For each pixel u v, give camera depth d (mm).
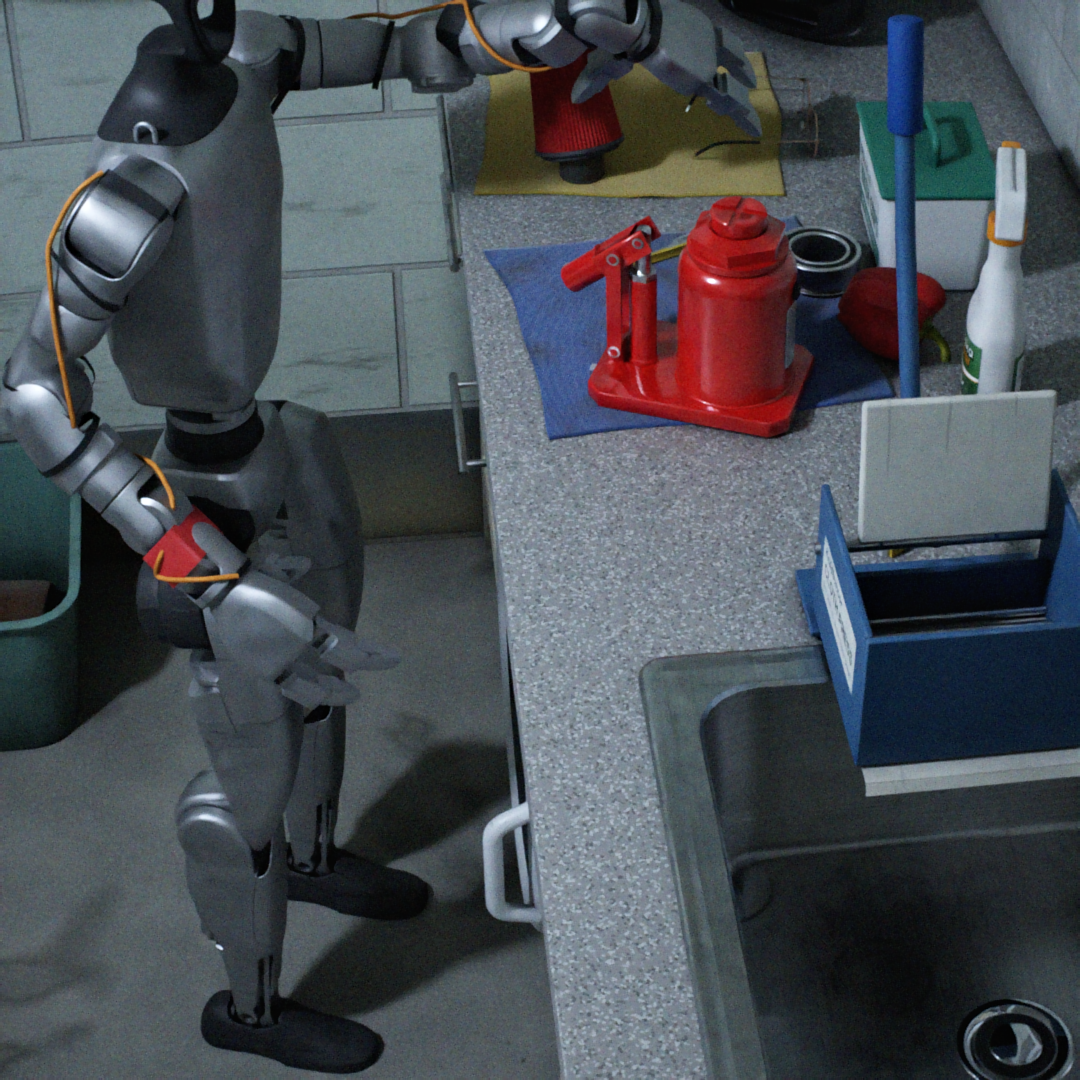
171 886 2827
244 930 2474
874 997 1740
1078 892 1815
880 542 1711
